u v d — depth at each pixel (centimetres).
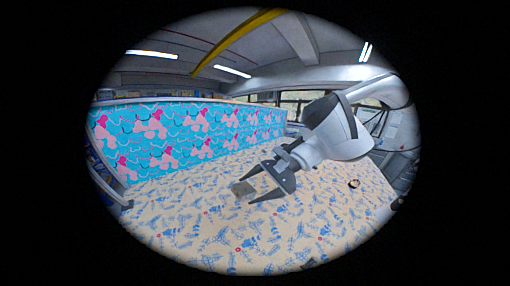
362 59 69.5
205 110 53.3
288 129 194.1
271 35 88.5
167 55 92.9
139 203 22.7
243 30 57.0
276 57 159.9
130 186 28.8
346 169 57.2
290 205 33.0
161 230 15.9
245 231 21.8
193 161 58.5
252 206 32.9
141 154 33.6
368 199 27.2
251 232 21.5
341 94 11.8
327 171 56.9
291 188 15.9
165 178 42.5
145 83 182.1
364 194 31.1
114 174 22.7
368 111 130.1
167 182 39.8
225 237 19.0
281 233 20.8
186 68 169.1
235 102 64.9
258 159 74.8
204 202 32.5
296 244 16.2
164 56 90.4
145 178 36.4
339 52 91.1
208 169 57.3
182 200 31.2
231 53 148.1
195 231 19.3
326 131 14.7
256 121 93.0
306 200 34.9
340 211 25.6
